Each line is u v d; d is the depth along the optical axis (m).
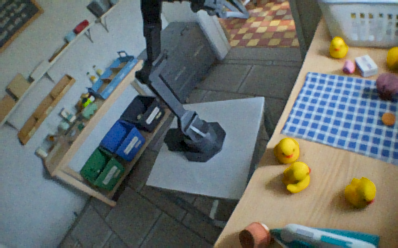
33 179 1.891
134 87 2.555
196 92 2.662
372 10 0.594
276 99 2.006
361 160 0.533
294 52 2.275
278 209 0.578
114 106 2.461
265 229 0.509
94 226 2.112
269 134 1.138
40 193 1.960
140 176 2.245
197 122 0.913
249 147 0.860
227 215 1.564
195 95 2.634
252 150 0.845
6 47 1.492
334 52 0.770
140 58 2.396
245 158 0.838
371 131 0.559
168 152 1.059
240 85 2.368
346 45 0.760
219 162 0.885
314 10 1.594
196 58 2.559
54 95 1.925
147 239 1.739
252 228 0.513
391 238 0.382
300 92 0.779
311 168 0.600
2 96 1.565
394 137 0.509
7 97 1.472
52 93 1.907
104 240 1.936
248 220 0.600
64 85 1.981
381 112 0.572
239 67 2.566
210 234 1.529
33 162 1.875
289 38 2.465
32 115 1.796
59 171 1.674
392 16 0.562
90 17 2.025
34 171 1.892
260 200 0.620
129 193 2.170
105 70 2.291
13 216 1.751
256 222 0.536
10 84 1.481
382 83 0.545
